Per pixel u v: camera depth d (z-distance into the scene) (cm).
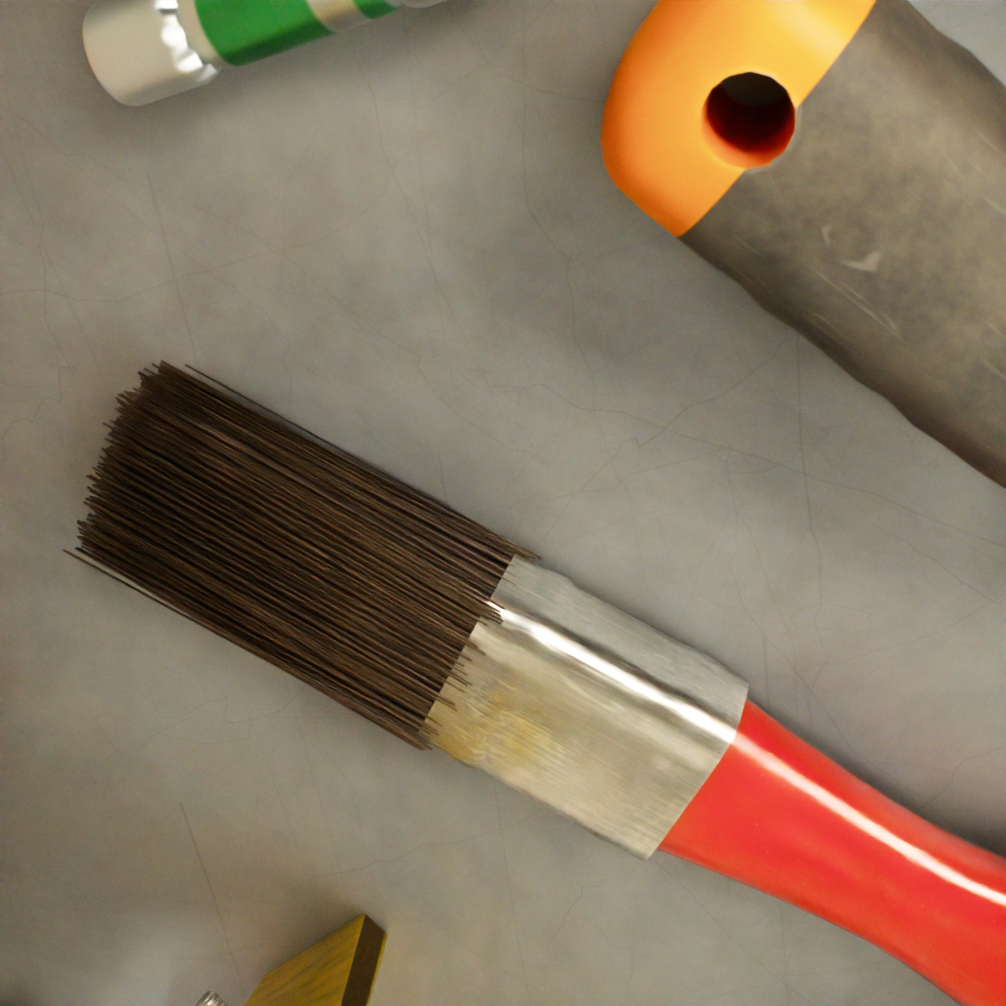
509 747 20.5
